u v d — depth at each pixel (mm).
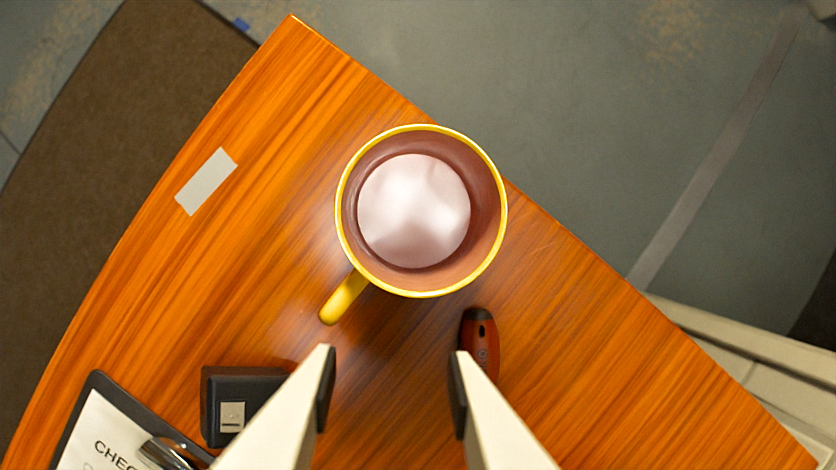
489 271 400
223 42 1261
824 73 1349
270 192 391
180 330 390
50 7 1235
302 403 125
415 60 1290
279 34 389
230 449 101
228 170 389
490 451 109
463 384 145
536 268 401
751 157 1338
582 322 404
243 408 351
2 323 1242
